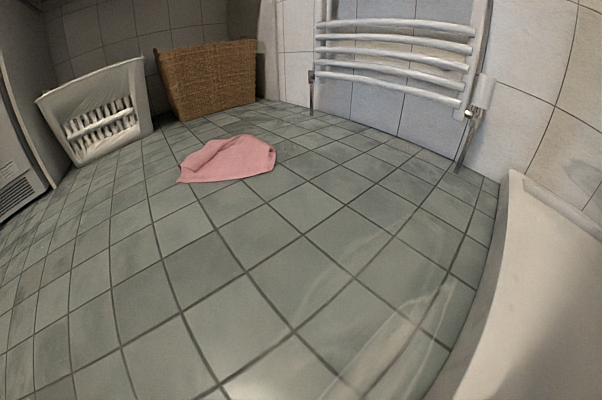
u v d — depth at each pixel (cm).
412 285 23.1
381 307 21.2
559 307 12.9
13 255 17.9
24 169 28.4
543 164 30.1
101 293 19.2
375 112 63.4
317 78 63.9
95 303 17.8
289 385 14.8
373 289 23.1
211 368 15.3
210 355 16.4
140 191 38.9
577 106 18.5
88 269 21.7
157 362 14.5
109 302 18.6
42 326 11.5
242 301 21.8
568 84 18.4
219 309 20.8
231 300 21.8
